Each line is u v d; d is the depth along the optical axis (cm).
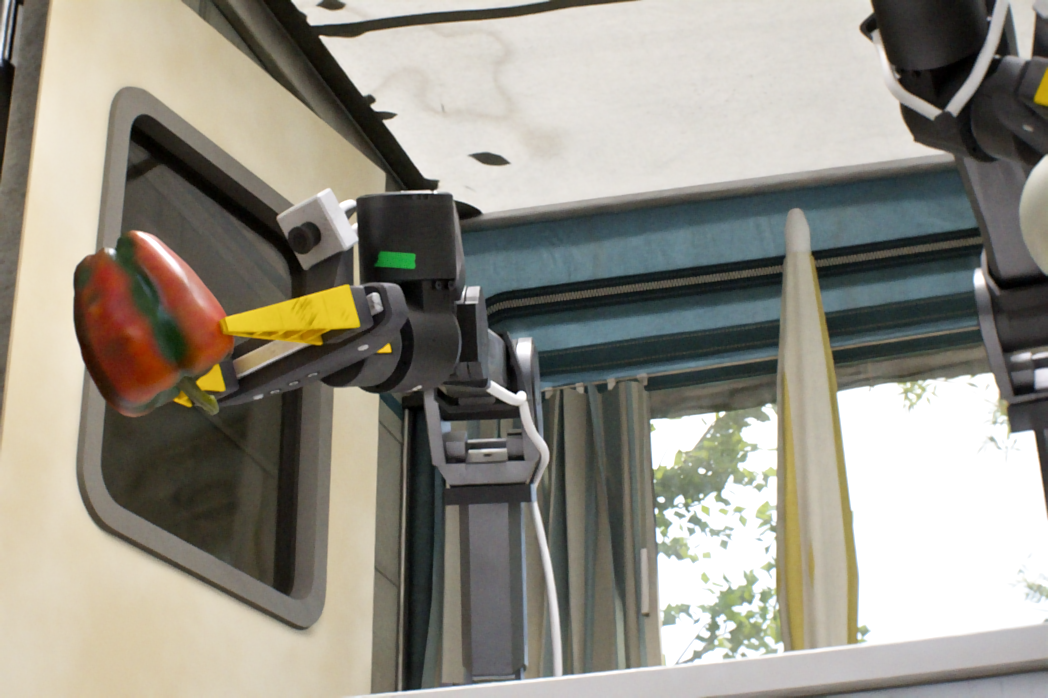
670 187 306.3
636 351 300.4
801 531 248.6
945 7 116.3
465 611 166.8
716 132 291.3
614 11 264.7
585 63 276.7
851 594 246.5
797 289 263.2
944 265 289.0
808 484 249.9
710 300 299.8
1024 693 93.8
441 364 130.7
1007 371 148.3
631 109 285.6
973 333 283.2
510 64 278.4
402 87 285.9
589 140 294.8
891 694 96.1
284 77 276.4
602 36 270.6
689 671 99.0
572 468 288.4
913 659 95.4
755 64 272.7
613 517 287.3
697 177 303.0
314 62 282.7
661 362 298.7
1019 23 260.9
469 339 136.7
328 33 275.8
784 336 261.2
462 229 315.6
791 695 97.5
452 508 291.3
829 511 249.0
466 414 165.9
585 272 308.3
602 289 305.8
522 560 167.7
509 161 300.9
